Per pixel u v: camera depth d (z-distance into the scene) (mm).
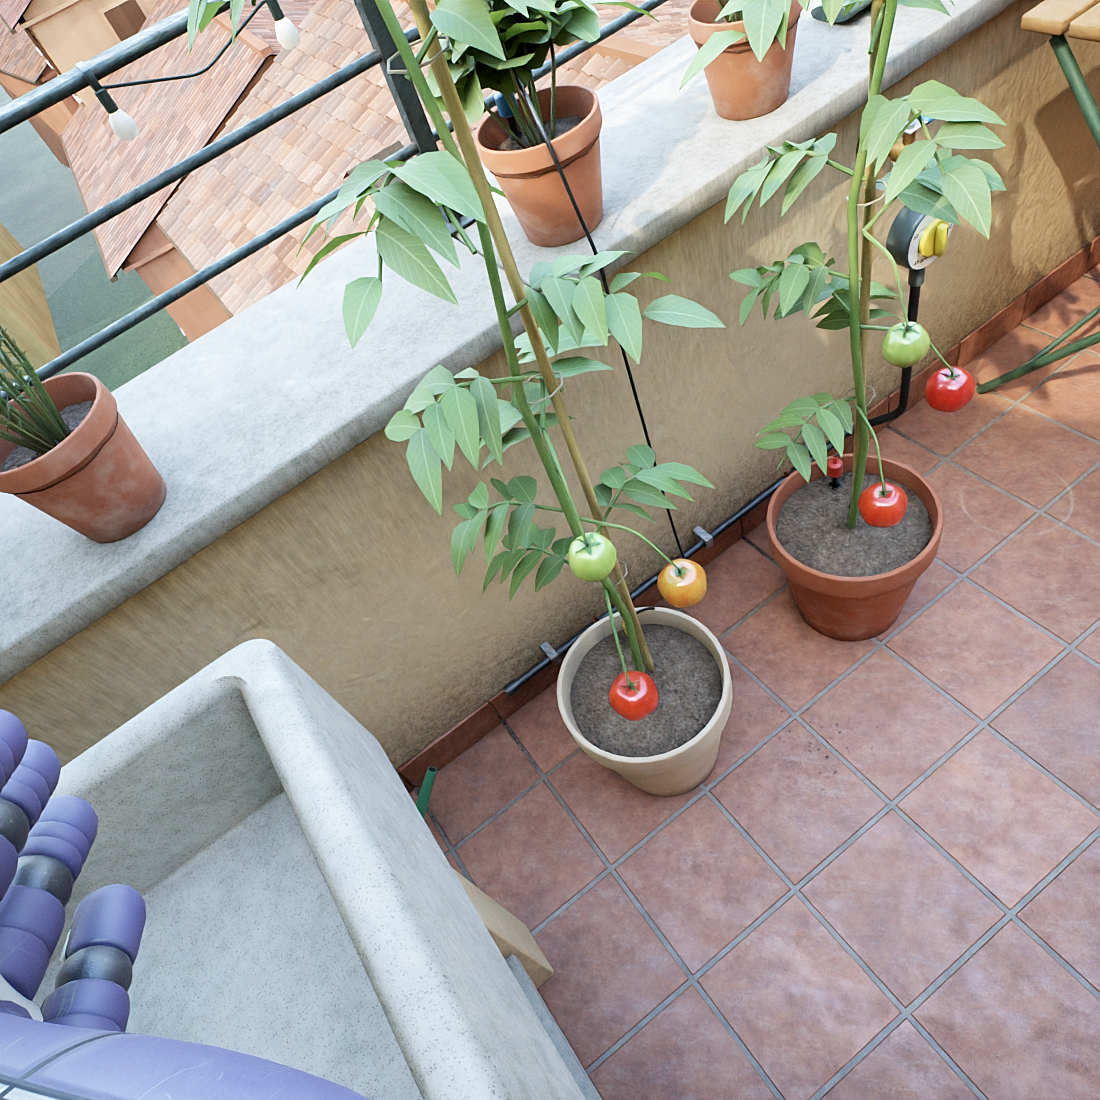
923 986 1053
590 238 927
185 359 1074
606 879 1250
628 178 1032
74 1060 71
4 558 914
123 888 174
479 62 827
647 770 1108
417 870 541
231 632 1013
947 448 1561
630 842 1274
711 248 1091
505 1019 487
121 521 852
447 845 1360
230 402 978
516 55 849
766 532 1562
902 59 1039
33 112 770
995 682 1264
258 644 620
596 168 926
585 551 747
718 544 1532
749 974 1118
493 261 617
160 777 613
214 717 609
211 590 959
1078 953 1028
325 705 637
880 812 1198
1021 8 1158
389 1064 550
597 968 1177
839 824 1203
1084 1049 970
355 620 1122
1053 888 1078
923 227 1130
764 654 1406
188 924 656
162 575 871
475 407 664
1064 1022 991
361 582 1087
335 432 888
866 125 718
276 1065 72
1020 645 1288
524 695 1459
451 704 1365
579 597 1393
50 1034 76
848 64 1049
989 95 1229
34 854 156
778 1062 1048
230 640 1019
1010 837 1129
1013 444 1523
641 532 1384
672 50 1226
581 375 1093
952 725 1243
